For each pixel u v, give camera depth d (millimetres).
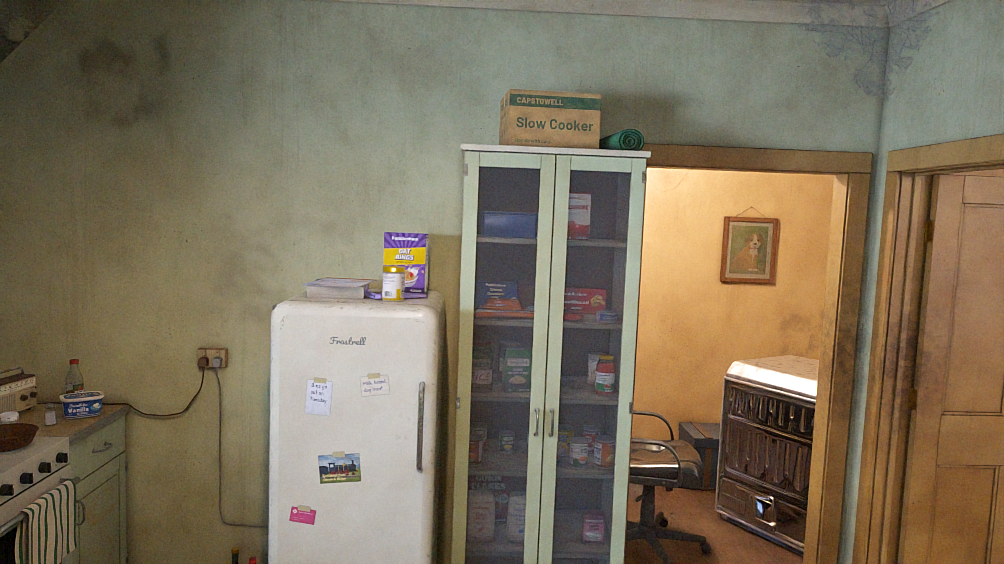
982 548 3207
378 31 3117
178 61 3102
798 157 3210
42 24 3070
